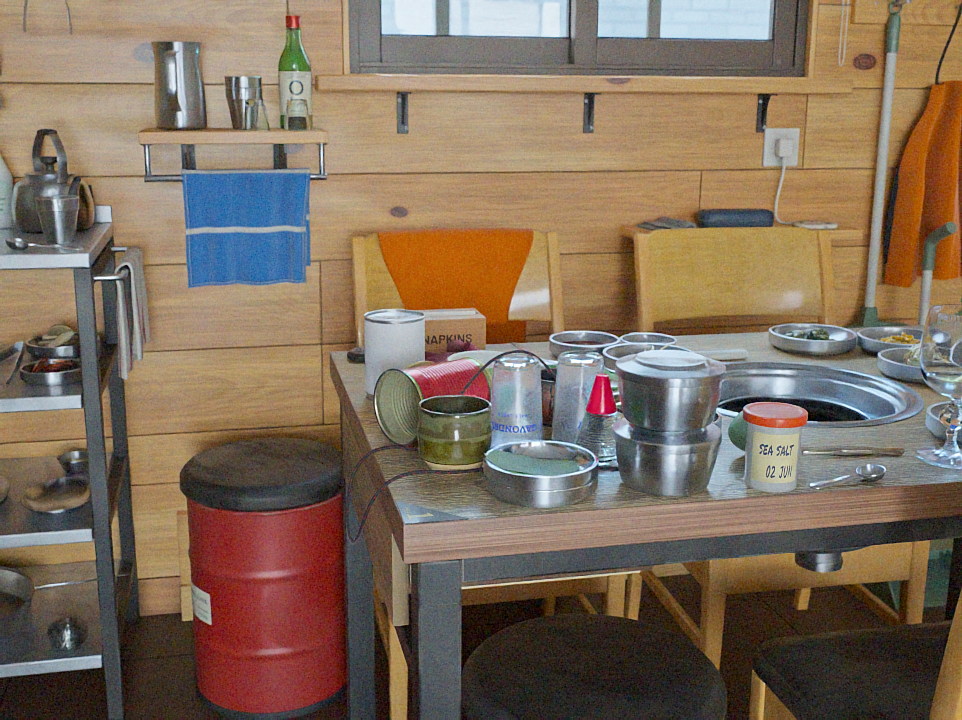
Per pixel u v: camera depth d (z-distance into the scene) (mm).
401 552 1083
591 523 1104
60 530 1930
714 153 2499
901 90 2564
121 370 2016
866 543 1194
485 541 1084
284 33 2241
